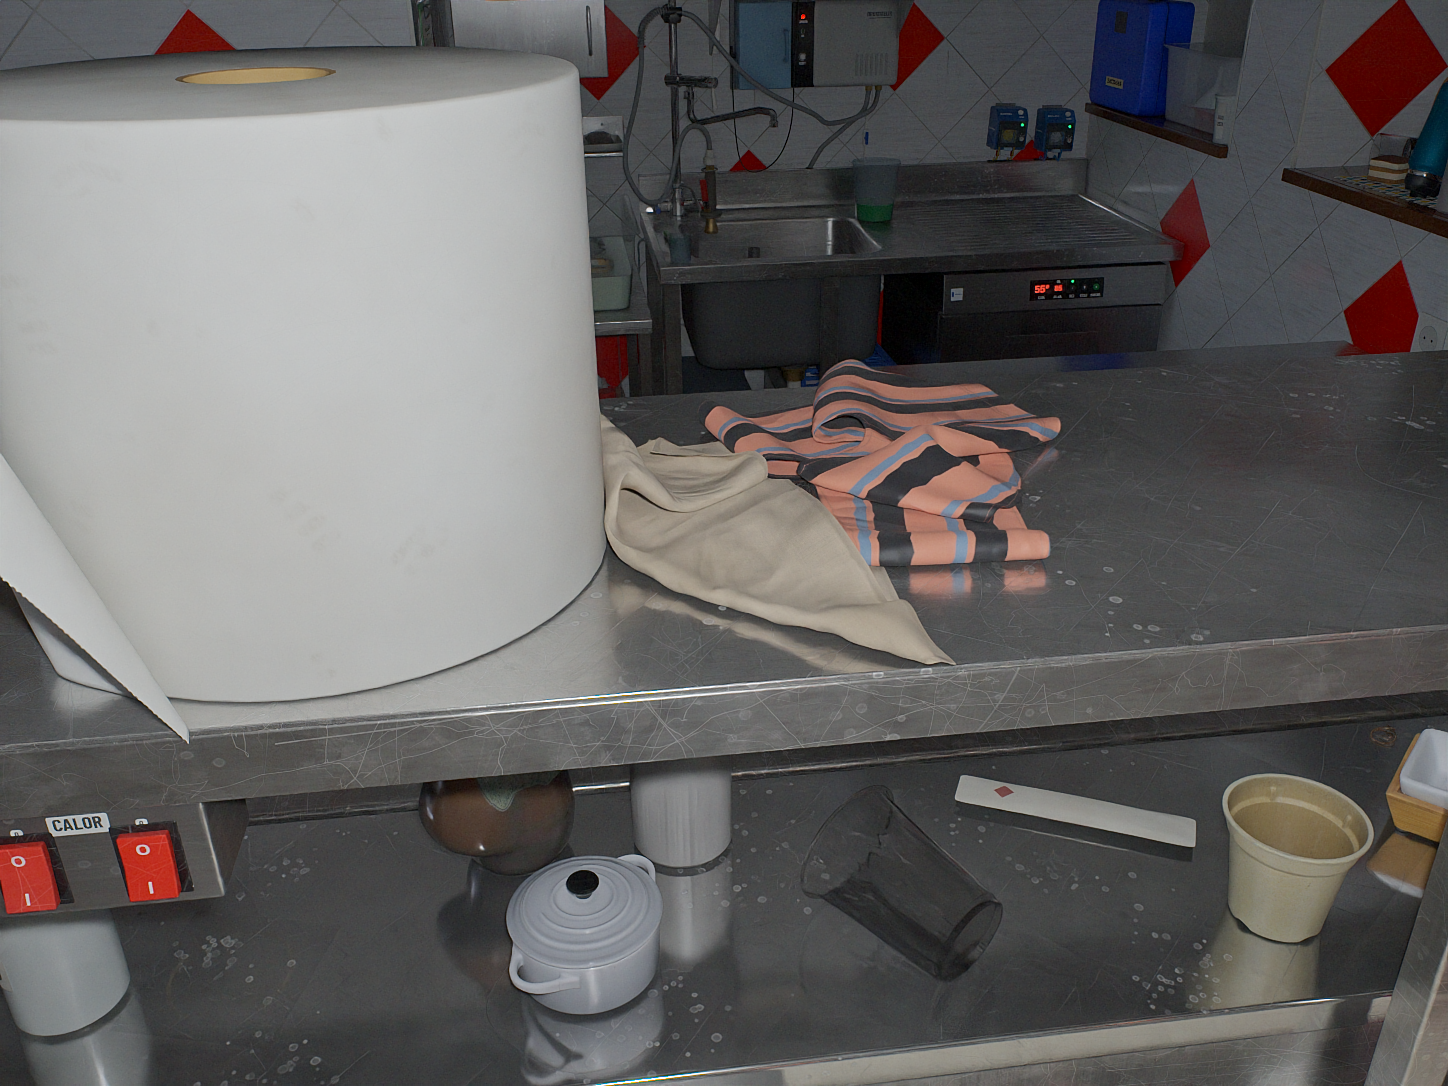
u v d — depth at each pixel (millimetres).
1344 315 2573
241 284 479
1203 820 967
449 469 548
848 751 1049
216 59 654
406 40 2522
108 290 478
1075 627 613
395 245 497
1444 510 726
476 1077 761
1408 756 976
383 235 493
